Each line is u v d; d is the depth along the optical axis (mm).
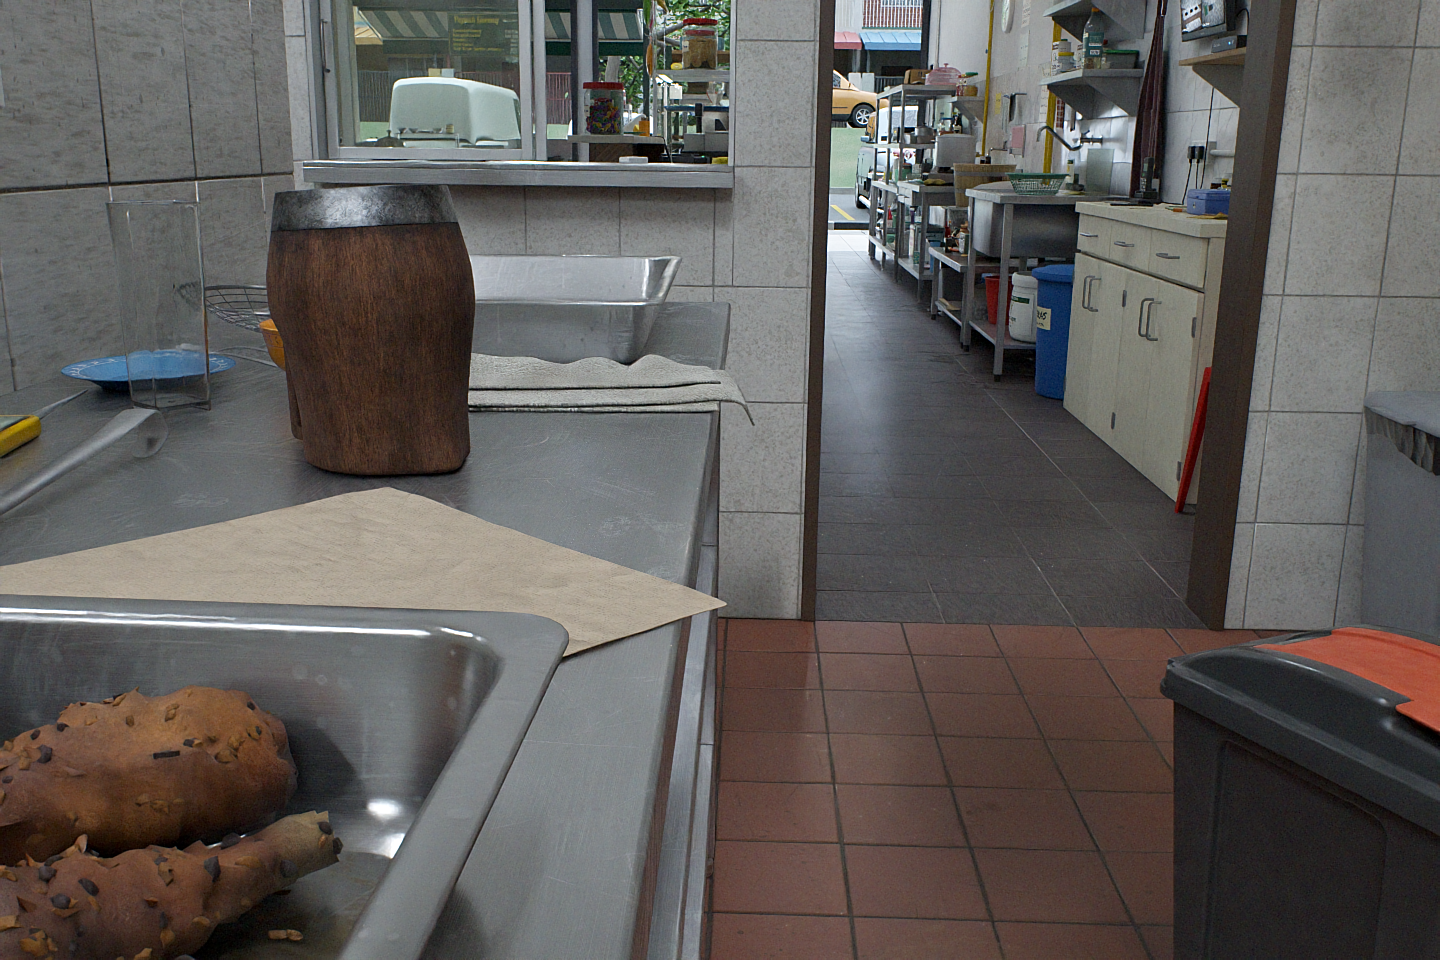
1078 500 4081
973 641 2907
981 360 6746
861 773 2287
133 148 1317
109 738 349
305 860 356
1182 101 5258
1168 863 2011
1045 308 5665
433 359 823
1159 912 1882
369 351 804
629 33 16335
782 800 2190
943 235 9885
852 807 2170
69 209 1196
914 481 4288
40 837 329
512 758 314
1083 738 2436
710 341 1425
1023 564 3448
